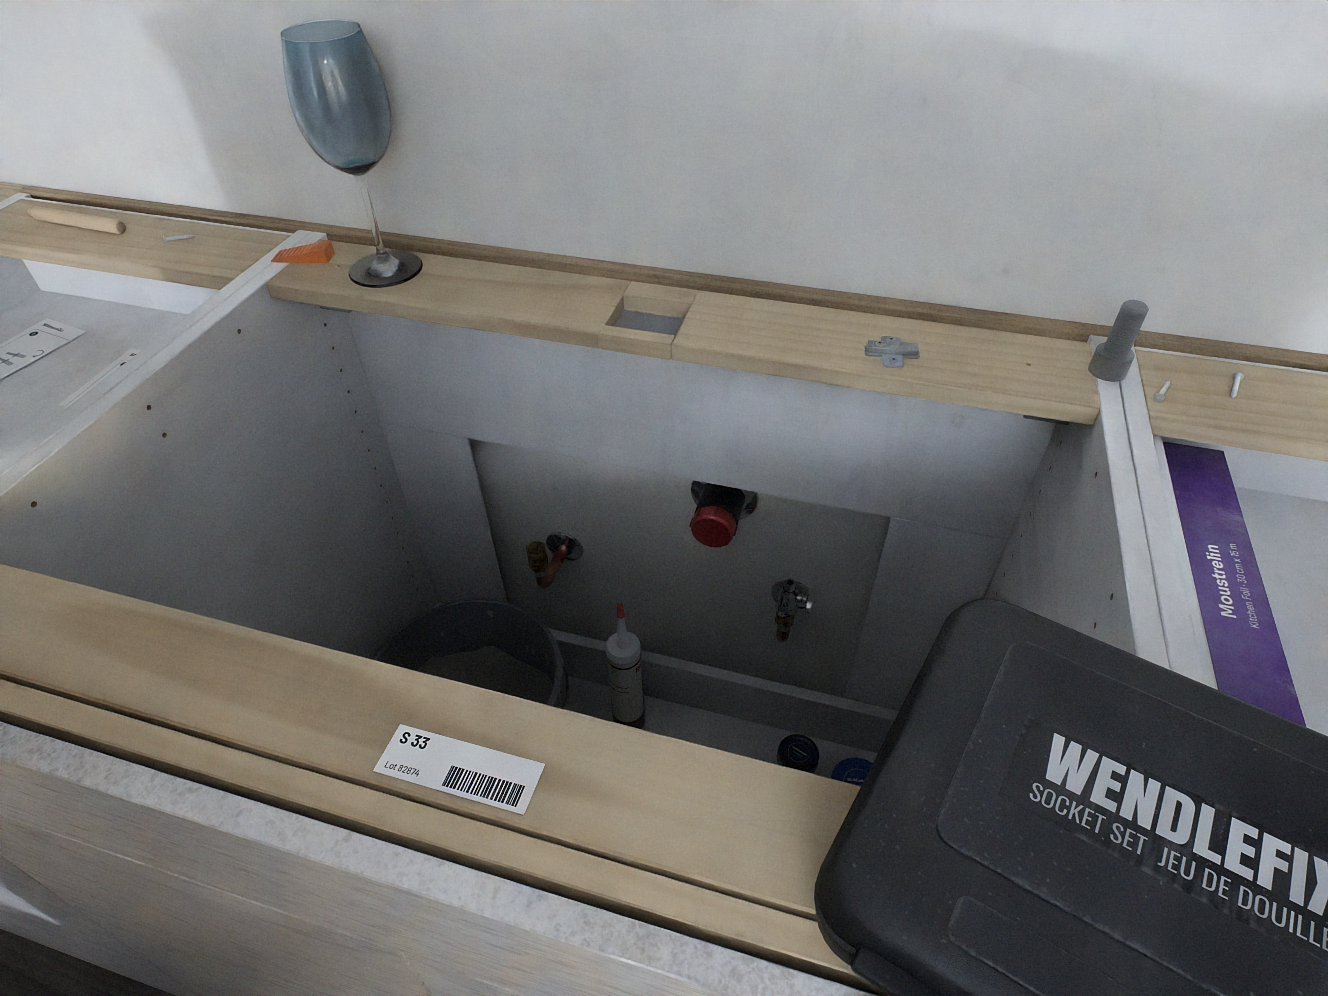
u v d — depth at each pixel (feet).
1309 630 2.025
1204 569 1.969
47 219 3.084
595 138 2.544
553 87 2.473
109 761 1.509
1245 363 2.325
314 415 3.142
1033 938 1.099
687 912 1.307
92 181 3.261
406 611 4.135
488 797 1.438
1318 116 1.985
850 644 3.868
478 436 3.459
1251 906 1.120
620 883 1.341
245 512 2.875
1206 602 1.897
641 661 3.857
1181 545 1.942
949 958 1.090
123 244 2.975
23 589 1.807
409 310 2.654
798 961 1.272
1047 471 2.635
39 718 1.582
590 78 2.423
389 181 2.864
